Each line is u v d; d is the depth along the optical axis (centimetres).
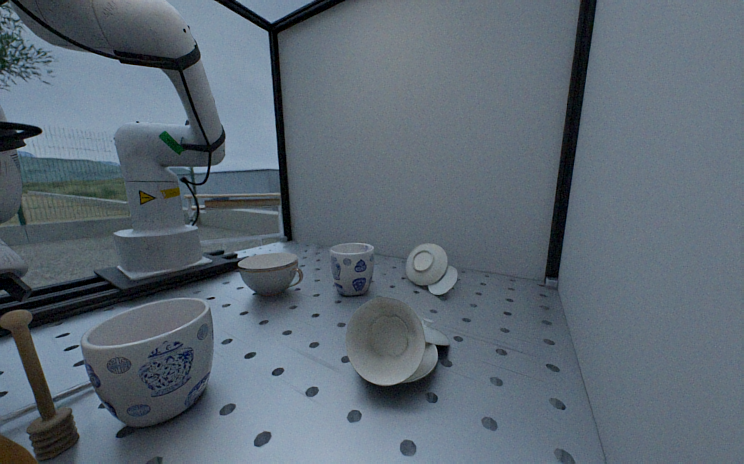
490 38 48.0
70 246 381.1
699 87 11.6
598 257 24.0
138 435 19.3
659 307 12.9
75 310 37.1
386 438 19.0
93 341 19.3
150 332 23.7
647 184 15.7
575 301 31.3
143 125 45.1
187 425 20.1
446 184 57.0
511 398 22.6
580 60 40.9
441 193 57.9
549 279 46.4
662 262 13.1
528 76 46.0
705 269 10.0
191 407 21.7
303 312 38.0
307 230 83.4
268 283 41.1
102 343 20.3
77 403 22.1
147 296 43.6
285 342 30.7
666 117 14.3
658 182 14.4
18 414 20.1
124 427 20.0
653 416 12.4
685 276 11.2
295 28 72.1
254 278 40.3
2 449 11.5
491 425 20.7
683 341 10.9
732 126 9.5
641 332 14.5
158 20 32.3
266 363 27.1
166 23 32.9
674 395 11.1
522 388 23.7
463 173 54.7
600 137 27.9
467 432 19.5
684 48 13.2
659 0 16.8
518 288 46.7
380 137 63.7
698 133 11.4
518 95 47.2
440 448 18.3
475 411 21.3
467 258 57.2
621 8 25.3
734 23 9.9
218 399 22.5
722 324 8.9
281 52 76.4
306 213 82.3
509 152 49.5
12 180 27.9
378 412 21.2
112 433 19.4
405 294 44.2
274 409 21.5
